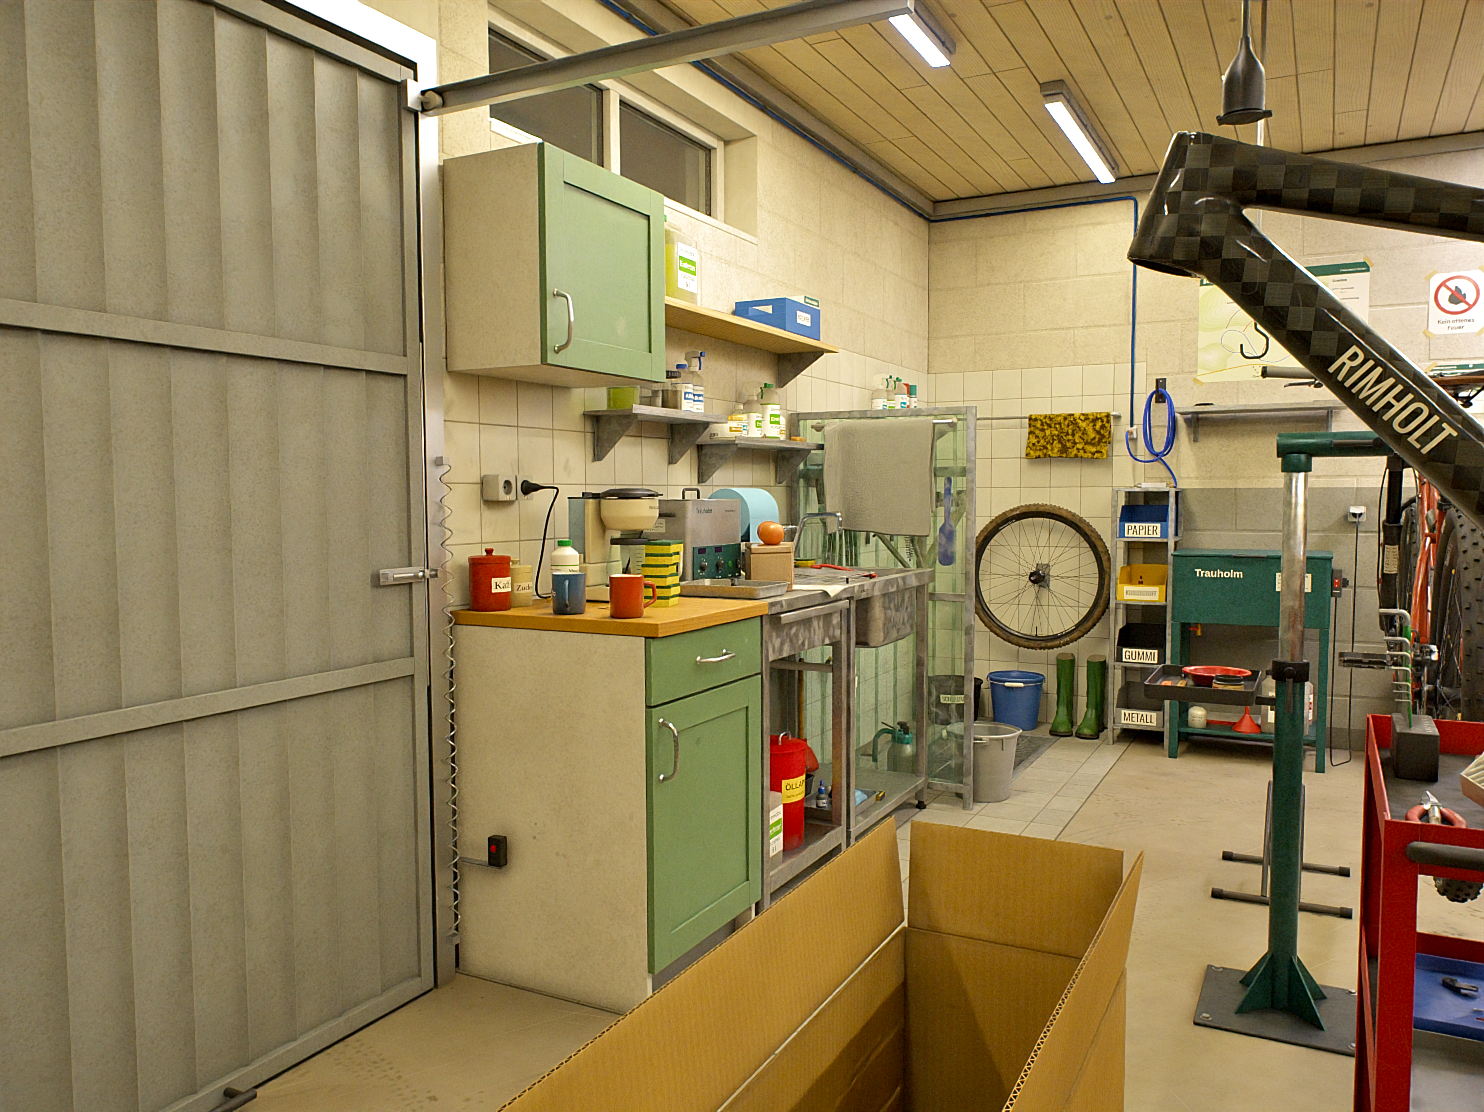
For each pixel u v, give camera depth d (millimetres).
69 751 1888
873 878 972
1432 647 2054
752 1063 759
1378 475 4974
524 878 2662
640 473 3473
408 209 2513
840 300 4842
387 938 2547
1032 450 5592
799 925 839
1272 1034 2409
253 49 2169
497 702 2668
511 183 2565
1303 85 4177
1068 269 5547
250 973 2221
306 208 2291
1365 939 1731
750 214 4143
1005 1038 992
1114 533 5156
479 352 2639
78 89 1870
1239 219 931
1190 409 5091
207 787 2124
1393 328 4913
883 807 3772
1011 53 3861
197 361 2080
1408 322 4885
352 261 2402
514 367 2617
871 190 5130
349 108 2383
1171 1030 2450
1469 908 3158
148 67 1979
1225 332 5229
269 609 2238
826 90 4217
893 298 5425
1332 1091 2198
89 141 1888
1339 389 906
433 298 2590
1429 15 3567
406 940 2600
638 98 3630
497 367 2617
